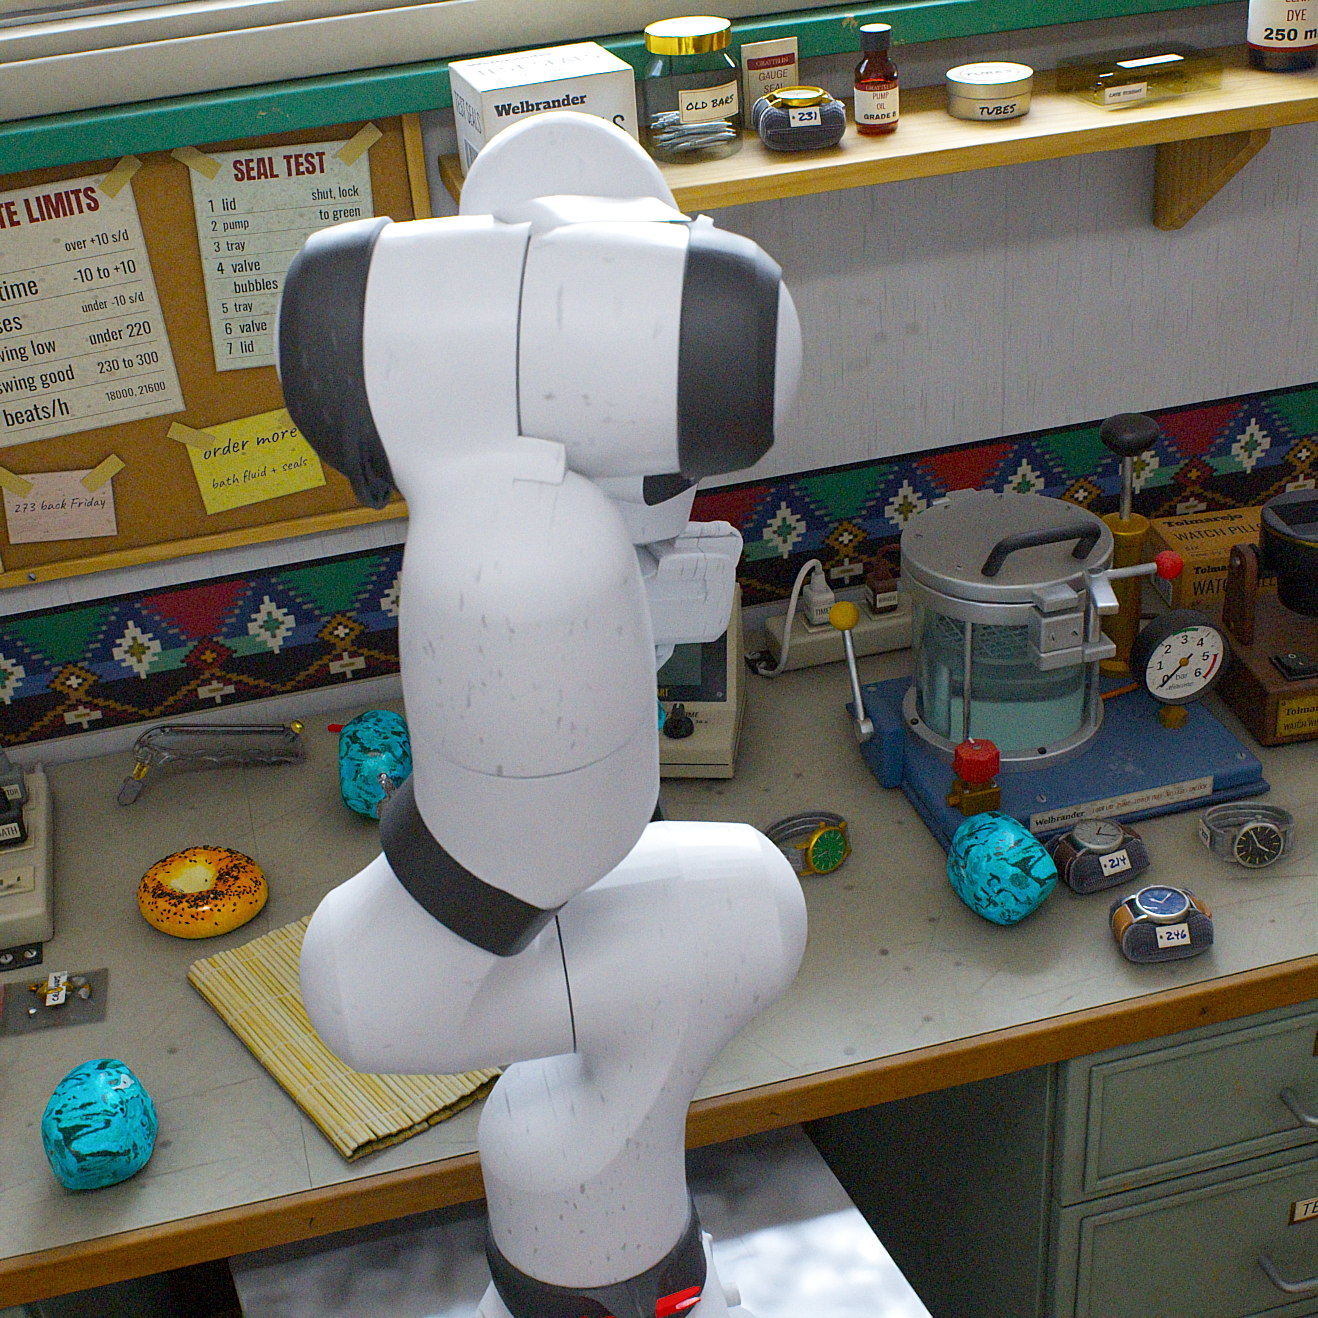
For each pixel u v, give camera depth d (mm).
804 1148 1323
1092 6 1542
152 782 1656
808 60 1554
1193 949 1346
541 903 883
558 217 806
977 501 1553
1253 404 1820
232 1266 1268
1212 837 1443
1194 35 1624
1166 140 1465
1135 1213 1426
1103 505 1835
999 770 1518
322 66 1452
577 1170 1009
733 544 1400
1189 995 1325
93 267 1484
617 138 869
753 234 1616
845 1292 1213
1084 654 1446
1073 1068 1339
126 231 1477
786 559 1779
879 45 1437
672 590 1381
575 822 848
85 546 1595
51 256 1472
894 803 1546
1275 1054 1383
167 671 1680
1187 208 1637
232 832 1582
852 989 1357
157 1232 1207
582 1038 966
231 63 1435
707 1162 1318
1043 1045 1312
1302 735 1562
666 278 780
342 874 1520
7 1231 1216
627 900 954
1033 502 1544
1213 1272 1490
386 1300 1235
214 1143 1272
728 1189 1296
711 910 957
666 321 775
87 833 1596
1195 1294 1498
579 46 1430
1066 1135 1371
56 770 1684
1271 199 1718
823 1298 1210
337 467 820
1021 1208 1476
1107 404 1781
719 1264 1240
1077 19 1544
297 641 1697
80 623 1638
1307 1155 1448
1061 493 1817
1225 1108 1399
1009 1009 1326
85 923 1490
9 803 1519
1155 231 1706
